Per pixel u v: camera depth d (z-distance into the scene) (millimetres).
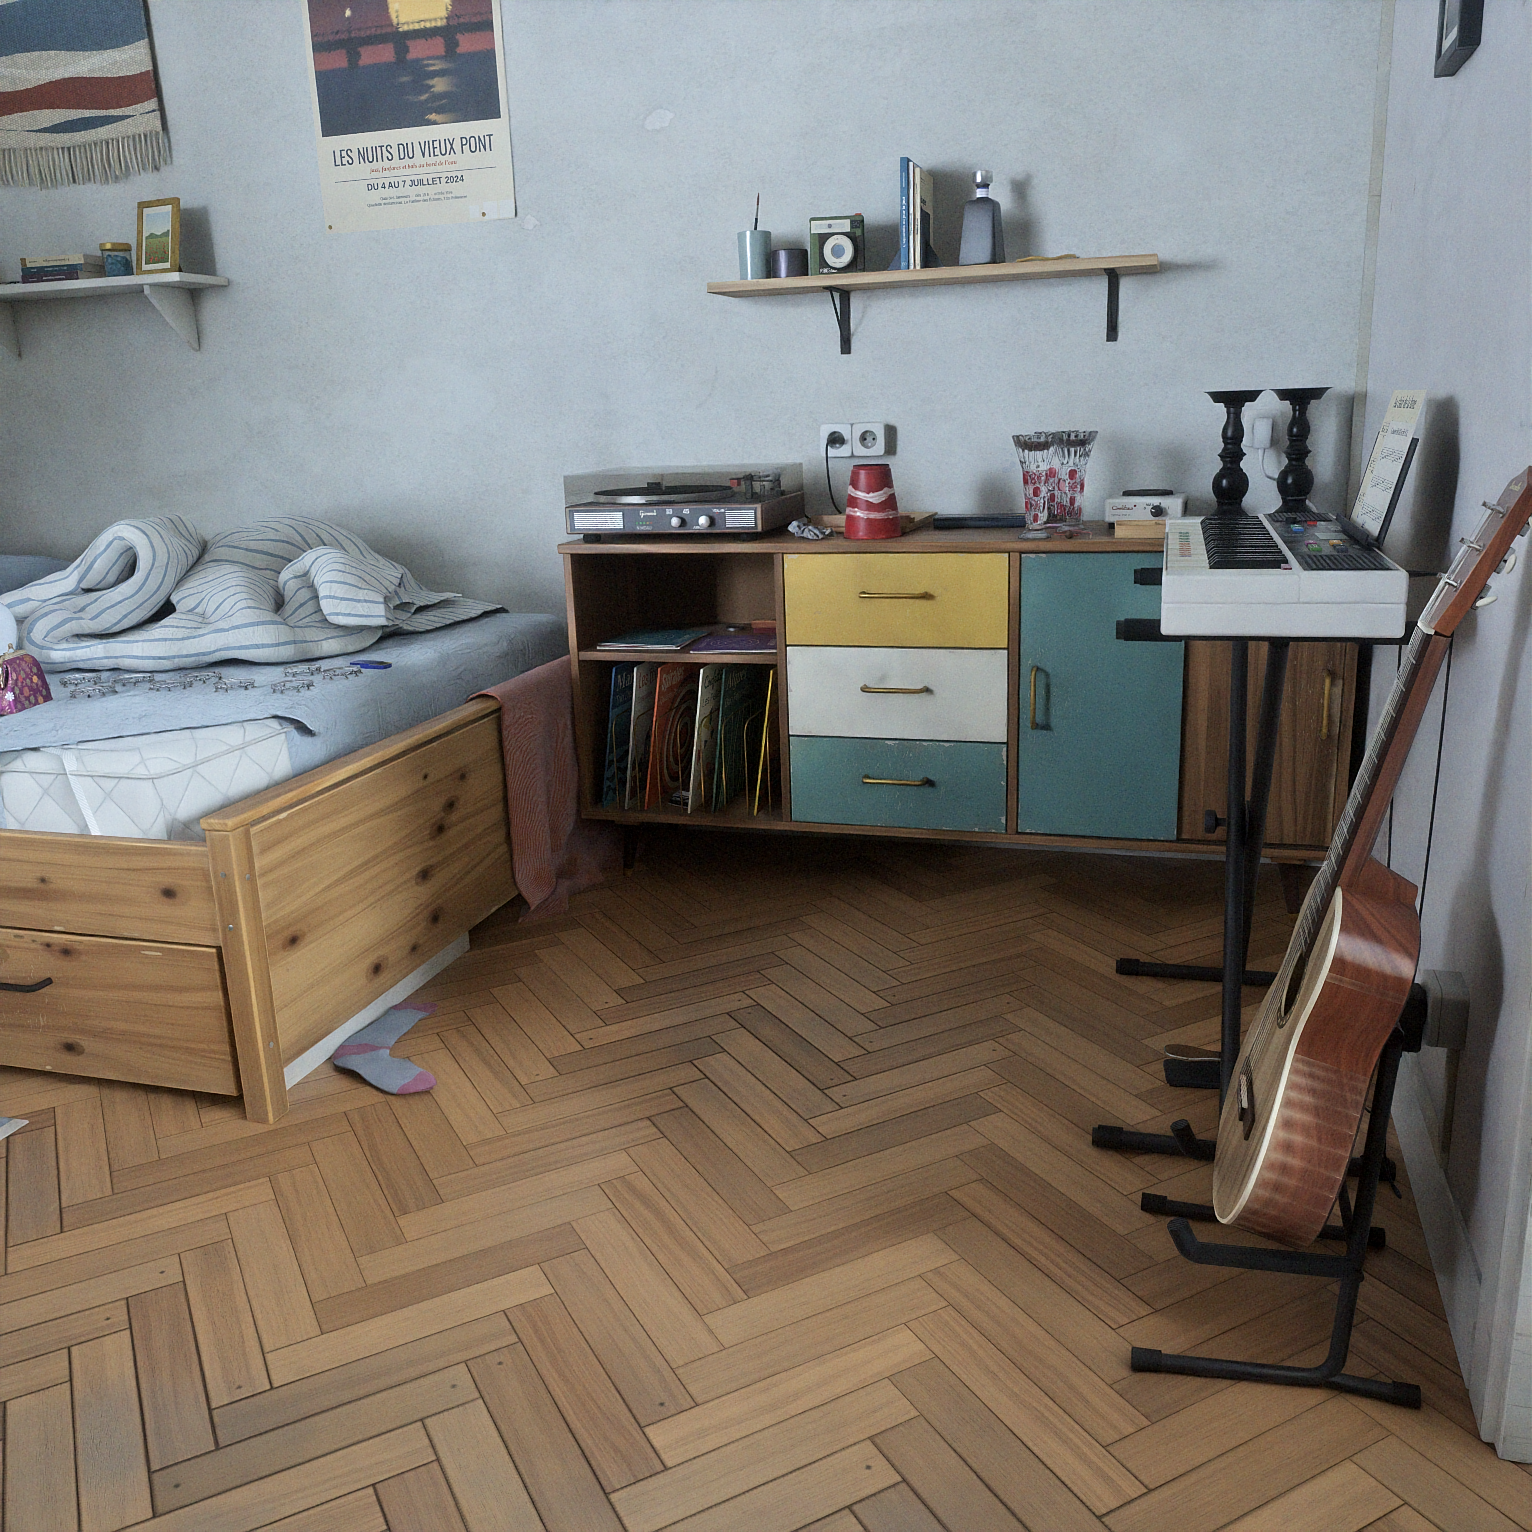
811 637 2698
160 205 3265
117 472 3593
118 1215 1800
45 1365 1517
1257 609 1546
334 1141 1964
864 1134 1930
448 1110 2040
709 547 2704
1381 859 2230
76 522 3672
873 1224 1719
